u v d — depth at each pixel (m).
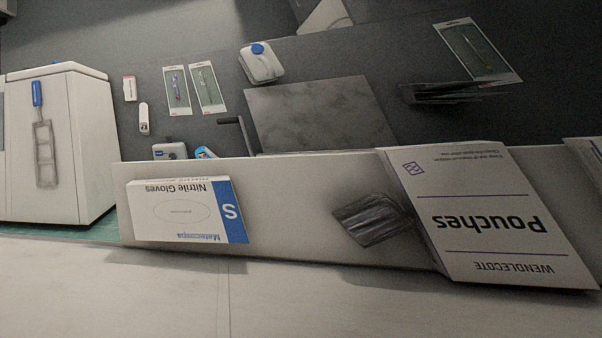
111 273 0.626
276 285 0.528
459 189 0.501
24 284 0.613
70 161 0.960
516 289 0.460
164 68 1.315
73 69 1.072
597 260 0.451
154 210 0.682
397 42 0.991
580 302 0.420
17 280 0.632
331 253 0.580
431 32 0.961
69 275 0.634
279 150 1.009
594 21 0.819
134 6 2.471
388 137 0.899
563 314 0.400
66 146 0.982
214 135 1.152
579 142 0.474
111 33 2.494
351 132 0.940
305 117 1.003
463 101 0.840
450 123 0.884
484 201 0.485
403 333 0.392
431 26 0.965
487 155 0.498
